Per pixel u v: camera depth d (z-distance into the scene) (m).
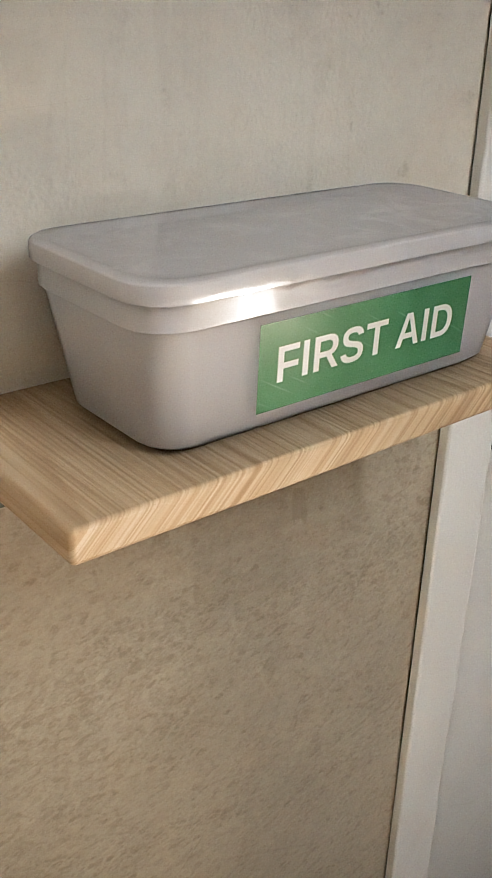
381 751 0.910
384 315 0.481
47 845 0.655
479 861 1.315
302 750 0.821
